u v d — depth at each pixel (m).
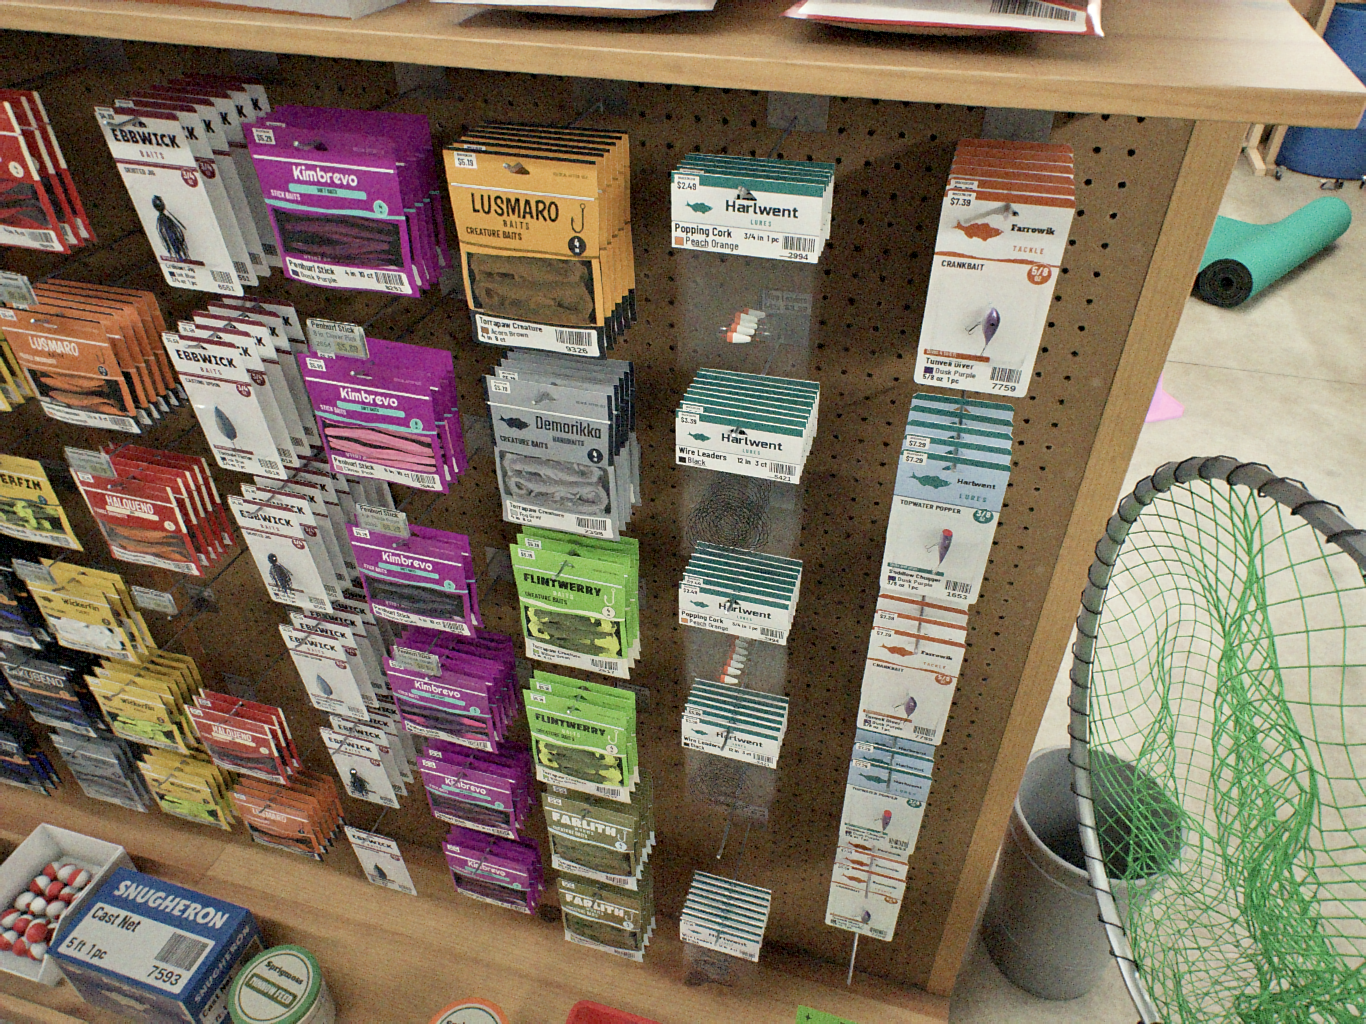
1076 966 1.599
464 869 1.440
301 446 1.064
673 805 1.482
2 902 1.674
